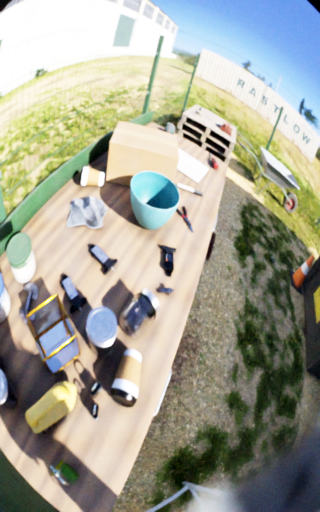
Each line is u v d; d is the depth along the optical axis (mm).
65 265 594
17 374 378
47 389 396
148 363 517
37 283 532
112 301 582
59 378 423
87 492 284
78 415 392
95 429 387
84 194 781
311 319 1921
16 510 167
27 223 628
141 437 407
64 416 377
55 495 242
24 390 366
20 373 383
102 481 316
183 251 759
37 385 389
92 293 576
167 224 811
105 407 425
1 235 499
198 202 954
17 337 428
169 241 766
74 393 389
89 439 368
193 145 1337
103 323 443
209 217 917
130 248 699
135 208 683
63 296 541
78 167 828
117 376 430
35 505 348
